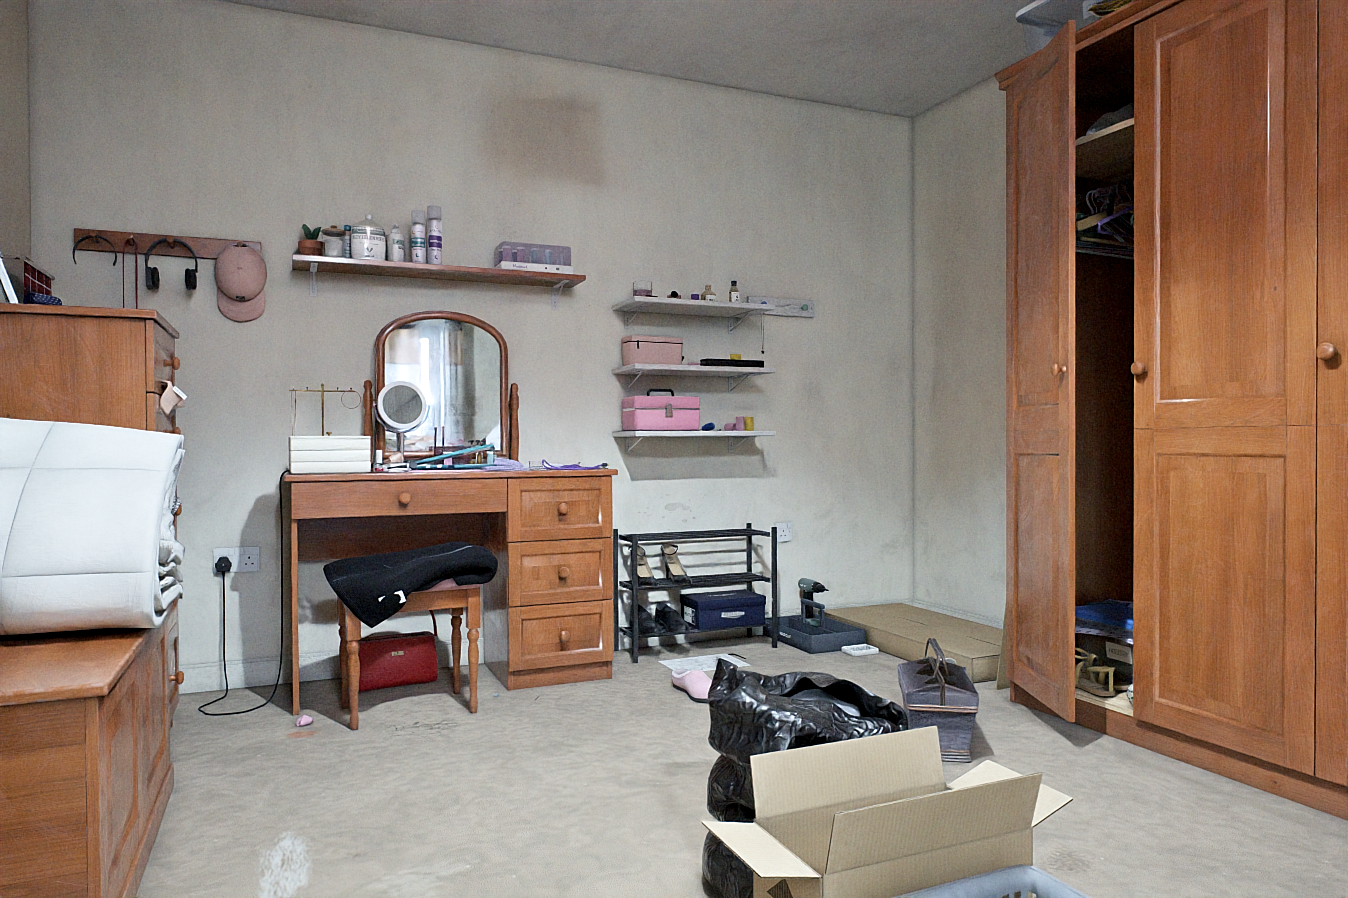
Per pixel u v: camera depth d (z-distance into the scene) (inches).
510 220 137.92
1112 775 89.29
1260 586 84.33
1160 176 93.89
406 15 126.31
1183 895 65.66
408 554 113.86
